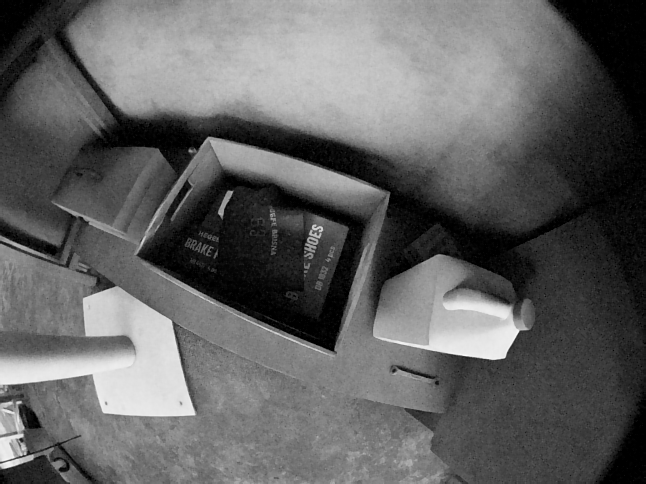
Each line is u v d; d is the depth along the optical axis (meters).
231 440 0.586
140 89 0.396
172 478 0.520
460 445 0.302
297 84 0.341
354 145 0.458
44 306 0.668
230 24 0.217
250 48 0.272
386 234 0.523
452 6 0.089
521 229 0.403
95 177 0.337
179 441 0.572
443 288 0.255
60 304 0.678
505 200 0.364
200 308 0.477
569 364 0.142
